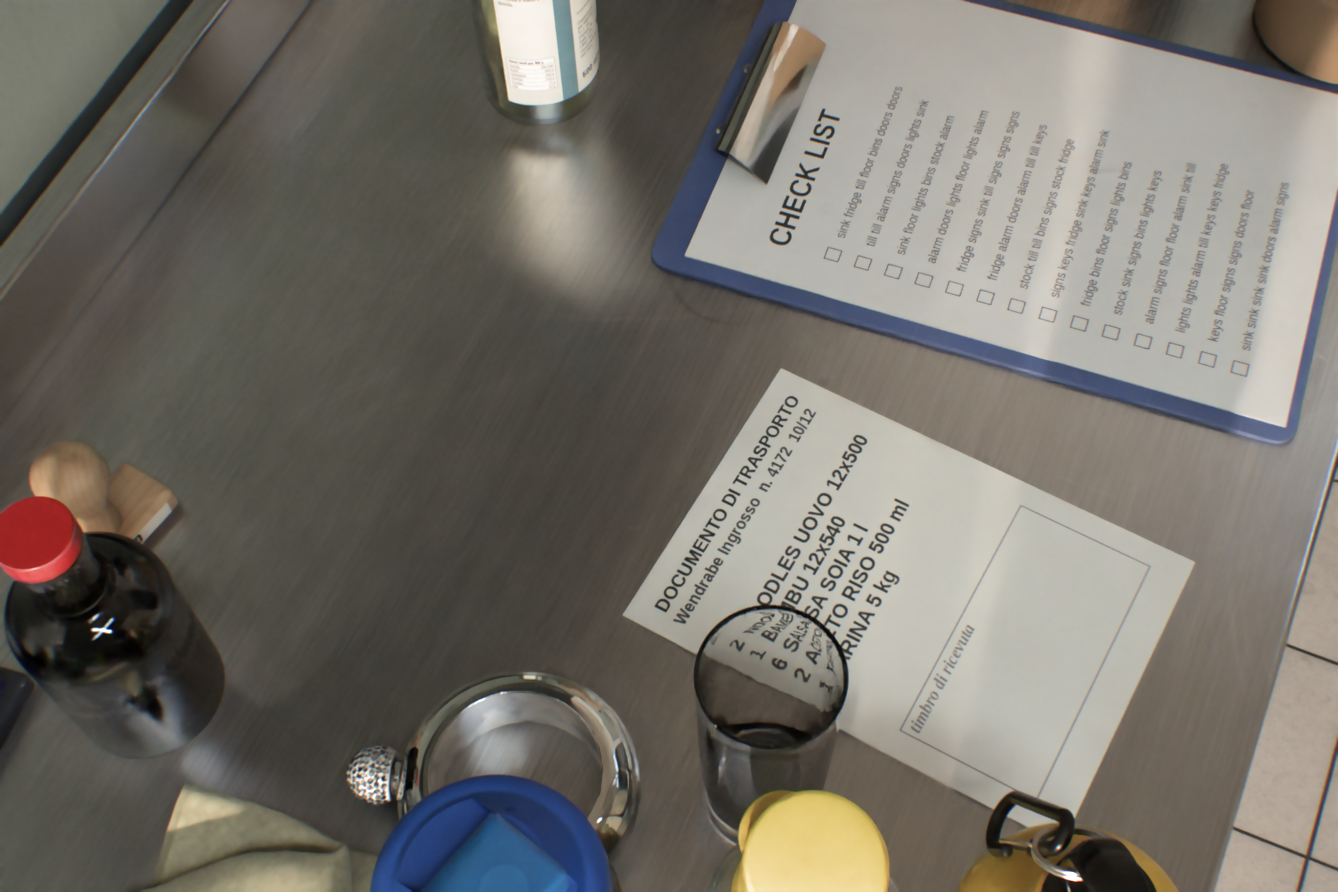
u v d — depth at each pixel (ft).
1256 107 2.981
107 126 2.746
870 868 1.834
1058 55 3.044
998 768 2.405
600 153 2.961
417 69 3.059
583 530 2.602
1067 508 2.607
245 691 2.478
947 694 2.460
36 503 2.058
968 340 2.753
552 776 2.411
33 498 2.061
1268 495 2.622
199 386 2.734
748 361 2.749
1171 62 3.034
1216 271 2.811
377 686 2.480
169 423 2.701
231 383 2.736
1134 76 3.018
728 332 2.777
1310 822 5.304
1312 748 5.421
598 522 2.608
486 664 2.495
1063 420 2.691
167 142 2.856
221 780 2.412
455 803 1.664
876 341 2.766
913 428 2.686
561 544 2.590
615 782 2.287
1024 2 3.127
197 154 2.956
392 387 2.730
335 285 2.829
